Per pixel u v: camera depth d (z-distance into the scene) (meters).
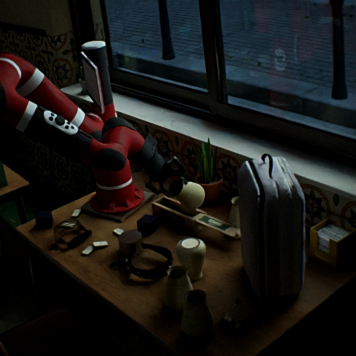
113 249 2.028
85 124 1.933
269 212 1.526
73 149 1.742
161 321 1.647
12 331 2.119
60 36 3.112
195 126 2.453
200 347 1.523
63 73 3.173
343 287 1.659
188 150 2.466
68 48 3.157
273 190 1.524
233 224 1.972
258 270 1.594
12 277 3.251
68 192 3.559
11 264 3.374
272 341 1.496
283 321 1.560
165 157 2.618
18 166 4.093
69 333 2.066
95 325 2.113
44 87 1.862
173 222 2.126
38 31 3.184
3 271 3.316
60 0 3.063
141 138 1.914
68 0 3.091
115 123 1.868
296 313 1.580
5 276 3.268
